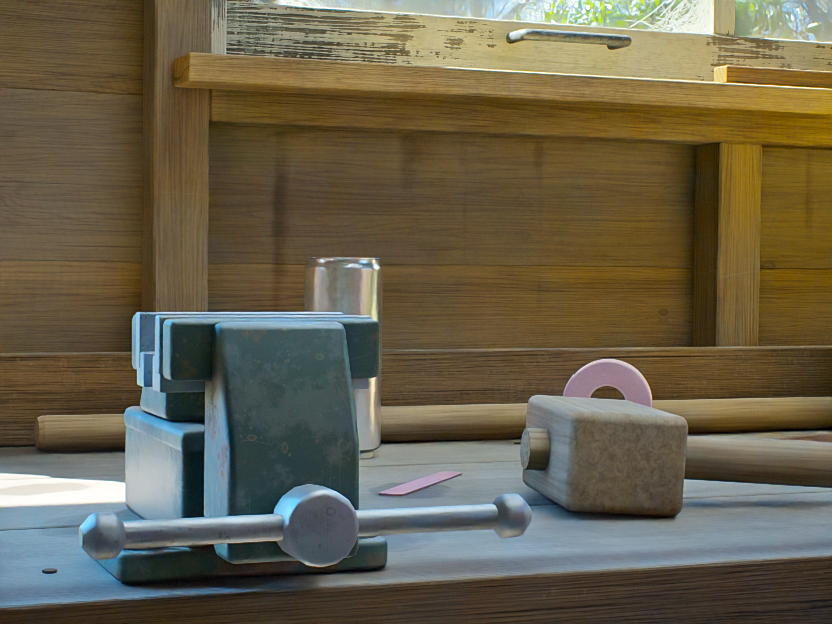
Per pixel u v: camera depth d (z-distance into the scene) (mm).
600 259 1553
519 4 1511
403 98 1428
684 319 1587
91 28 1374
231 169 1422
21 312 1362
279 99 1388
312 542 689
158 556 758
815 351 1539
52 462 1190
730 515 987
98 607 723
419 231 1486
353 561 792
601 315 1555
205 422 749
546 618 802
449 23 1475
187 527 676
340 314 819
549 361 1441
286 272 1443
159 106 1352
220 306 1422
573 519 964
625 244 1562
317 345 745
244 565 772
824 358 1543
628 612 818
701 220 1574
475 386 1416
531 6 1515
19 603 715
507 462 1225
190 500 766
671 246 1580
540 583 800
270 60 1332
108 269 1387
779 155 1619
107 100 1381
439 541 884
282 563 779
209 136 1414
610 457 960
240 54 1407
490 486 1096
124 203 1390
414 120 1432
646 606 822
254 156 1429
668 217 1577
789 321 1630
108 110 1382
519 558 837
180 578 762
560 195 1535
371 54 1449
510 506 725
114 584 758
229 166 1421
